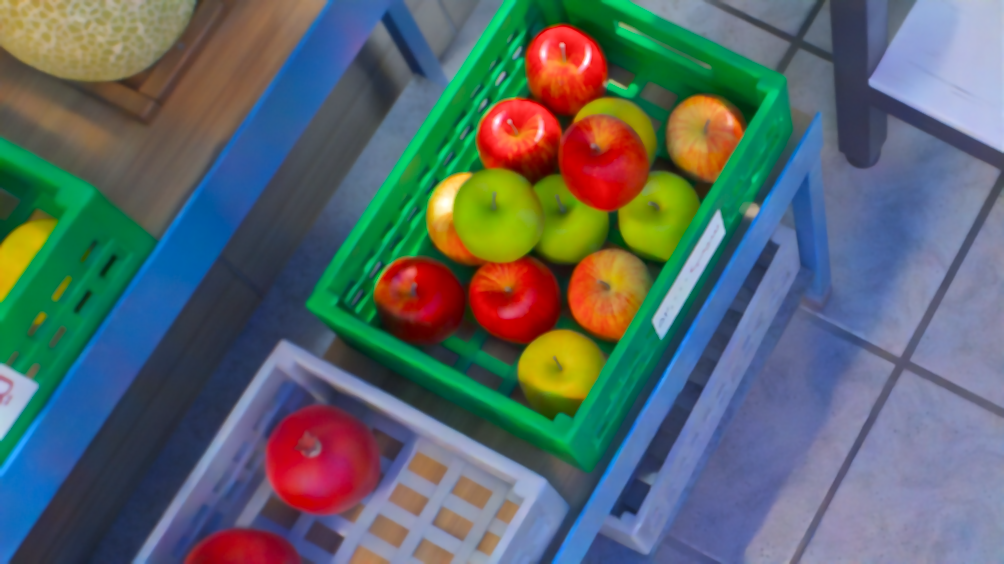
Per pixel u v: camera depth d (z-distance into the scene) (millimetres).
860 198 1839
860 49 1569
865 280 1809
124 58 1045
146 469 1719
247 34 1123
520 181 1235
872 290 1805
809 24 1908
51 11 1003
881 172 1848
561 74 1323
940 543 1720
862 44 1557
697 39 1295
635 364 1263
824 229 1613
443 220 1286
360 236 1253
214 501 1235
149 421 1680
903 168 1849
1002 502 1732
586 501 1287
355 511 1288
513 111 1316
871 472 1744
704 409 1556
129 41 1035
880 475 1743
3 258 1015
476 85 1316
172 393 1696
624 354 1223
